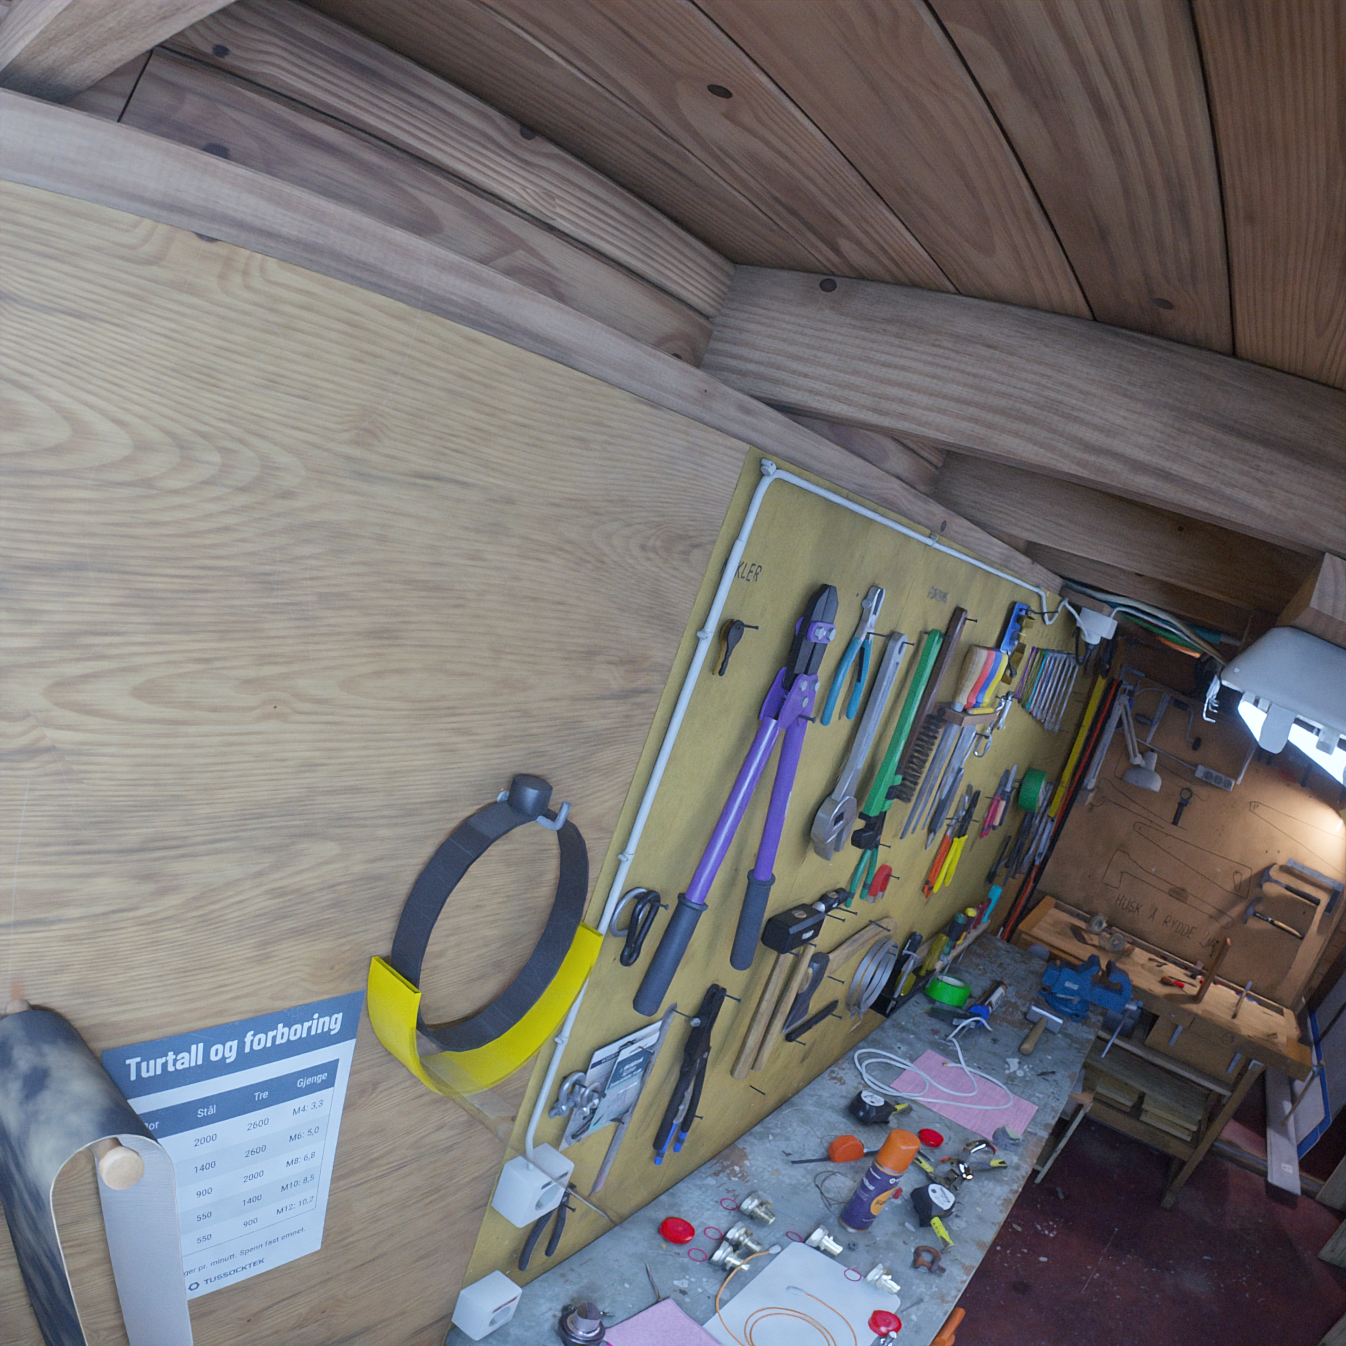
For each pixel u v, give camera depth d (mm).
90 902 395
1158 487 636
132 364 326
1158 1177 3382
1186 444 624
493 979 730
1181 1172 3184
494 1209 894
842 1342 1095
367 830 554
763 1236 1304
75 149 266
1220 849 3785
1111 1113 3375
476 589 557
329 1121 614
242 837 472
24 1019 353
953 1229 1431
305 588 453
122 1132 320
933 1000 2360
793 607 906
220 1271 553
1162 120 337
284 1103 566
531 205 600
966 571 1303
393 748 549
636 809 812
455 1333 923
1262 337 543
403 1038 575
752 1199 1340
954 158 464
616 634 692
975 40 330
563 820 628
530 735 654
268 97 408
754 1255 1223
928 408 725
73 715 360
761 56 403
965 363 710
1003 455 700
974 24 317
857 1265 1285
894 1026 2156
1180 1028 3258
